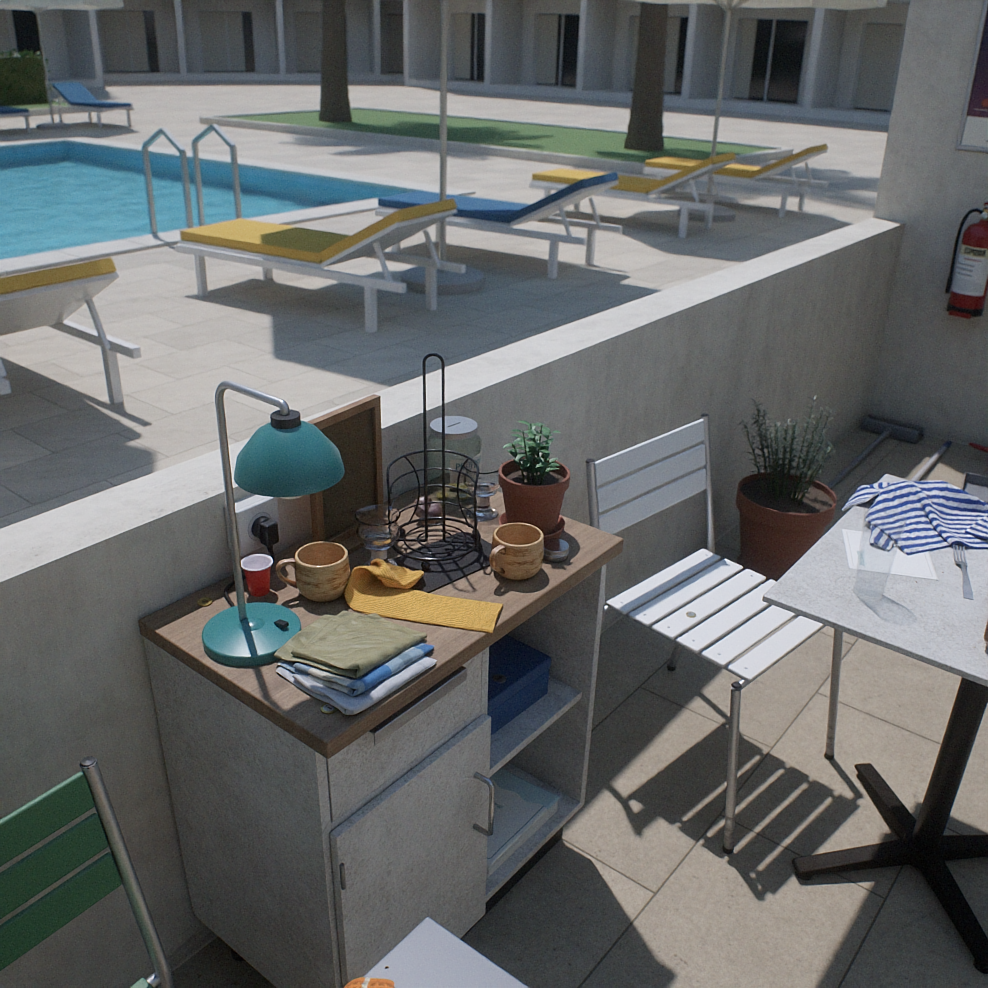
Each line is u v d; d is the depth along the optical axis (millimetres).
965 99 3837
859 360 4199
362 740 1340
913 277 4223
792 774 2335
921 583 1752
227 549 1595
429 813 1516
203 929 1825
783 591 1715
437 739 1499
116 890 1614
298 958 1534
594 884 2015
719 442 3171
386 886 1478
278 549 1690
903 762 2379
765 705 2579
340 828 1349
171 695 1497
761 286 3070
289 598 1542
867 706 2582
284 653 1375
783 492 3141
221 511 1560
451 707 1504
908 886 2019
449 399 1965
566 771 2042
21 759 1388
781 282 3197
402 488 1917
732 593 2266
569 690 1931
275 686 1335
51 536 1400
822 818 2201
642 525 2878
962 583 1741
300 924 1483
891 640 1581
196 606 1512
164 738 1572
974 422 4261
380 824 1412
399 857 1483
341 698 1290
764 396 3381
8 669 1329
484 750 1599
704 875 2043
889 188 4160
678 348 2720
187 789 1584
